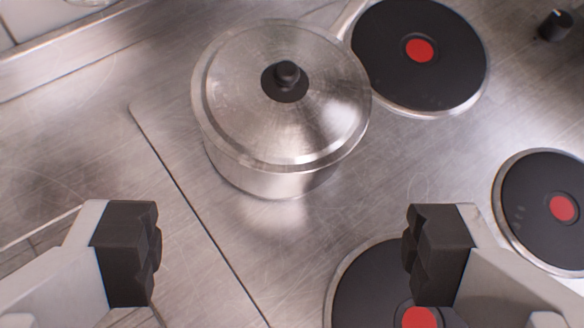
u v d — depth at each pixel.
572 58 0.666
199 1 0.607
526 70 0.648
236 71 0.468
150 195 0.526
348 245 0.524
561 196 0.572
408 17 0.650
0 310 0.079
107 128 0.551
